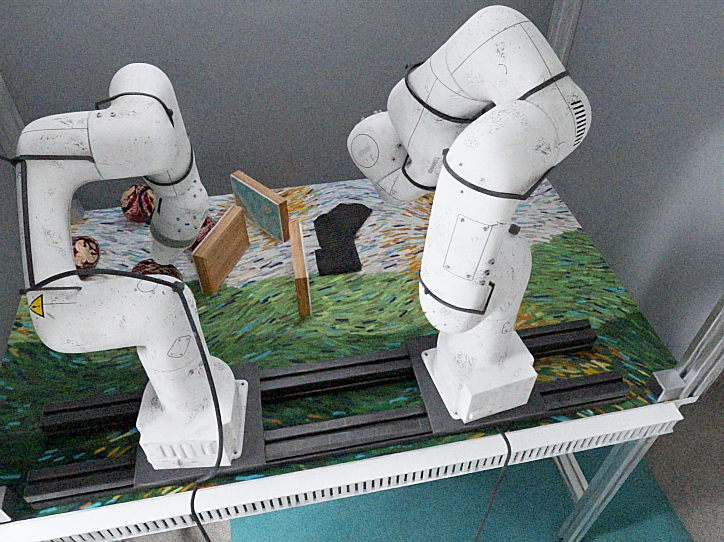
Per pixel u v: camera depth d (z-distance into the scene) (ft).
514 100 1.701
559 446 2.852
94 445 2.772
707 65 2.639
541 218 4.040
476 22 1.741
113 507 2.566
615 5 3.248
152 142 2.091
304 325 3.325
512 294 2.330
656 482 5.047
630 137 3.290
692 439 5.384
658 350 3.212
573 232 3.934
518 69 1.716
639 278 3.394
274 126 3.895
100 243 3.818
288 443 2.646
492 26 1.714
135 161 2.110
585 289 3.548
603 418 2.912
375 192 4.240
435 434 2.783
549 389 2.867
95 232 3.898
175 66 3.471
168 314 2.044
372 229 3.940
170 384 2.279
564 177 4.110
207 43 3.414
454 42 1.818
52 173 2.047
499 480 2.801
